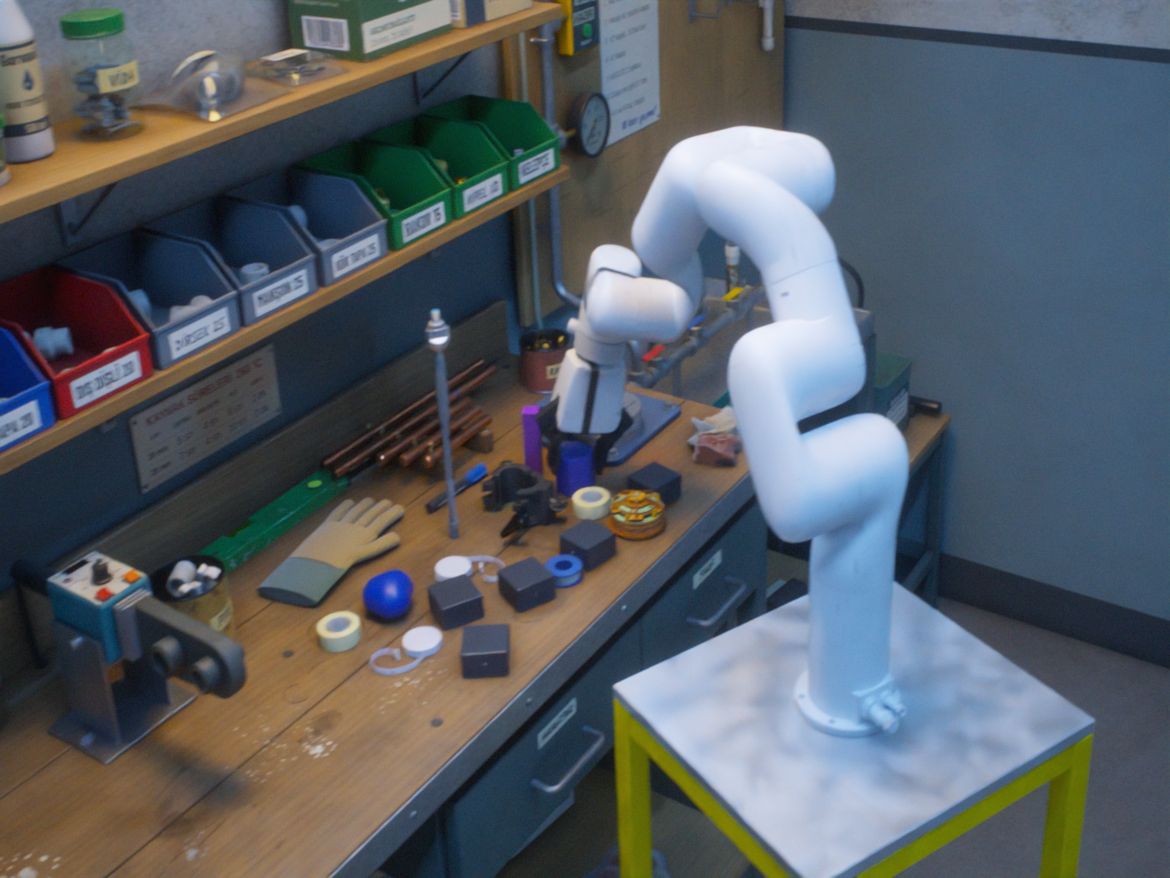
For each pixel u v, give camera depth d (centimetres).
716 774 154.1
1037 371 318.0
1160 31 278.7
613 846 254.4
